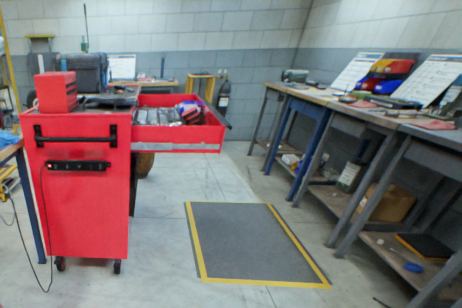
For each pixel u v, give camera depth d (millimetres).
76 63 1996
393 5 2522
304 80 3515
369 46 2773
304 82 3533
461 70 1890
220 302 1884
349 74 2877
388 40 2552
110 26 4215
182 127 1481
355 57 2900
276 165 3975
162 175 3764
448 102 1735
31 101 4448
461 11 1958
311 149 2717
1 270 2211
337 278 2049
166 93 4680
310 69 3781
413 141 1667
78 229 1879
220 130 1471
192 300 1904
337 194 2628
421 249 1853
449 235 1944
